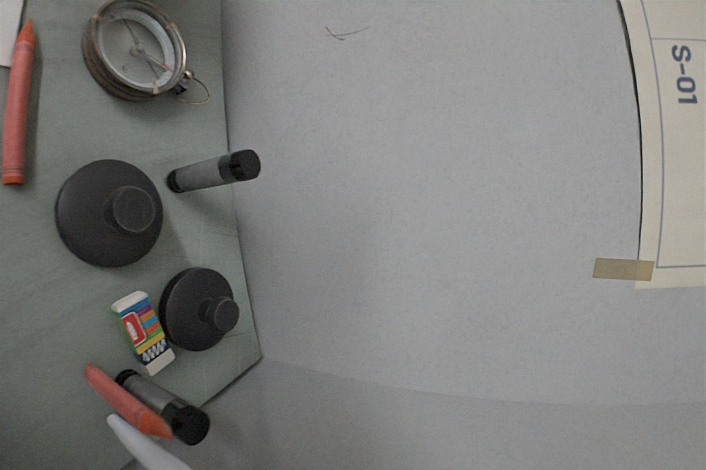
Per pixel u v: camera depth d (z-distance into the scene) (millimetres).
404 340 244
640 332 156
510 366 207
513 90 167
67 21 111
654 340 151
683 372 141
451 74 182
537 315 191
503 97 171
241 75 258
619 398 169
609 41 129
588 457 136
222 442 196
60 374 120
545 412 188
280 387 269
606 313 167
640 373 159
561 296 181
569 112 154
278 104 247
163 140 192
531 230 182
